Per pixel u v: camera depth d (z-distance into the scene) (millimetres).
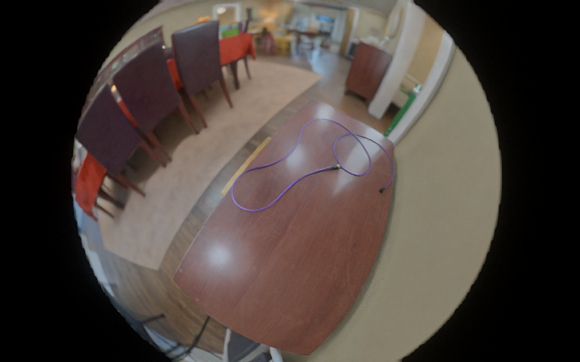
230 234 257
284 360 135
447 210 119
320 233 271
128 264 379
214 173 887
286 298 200
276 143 376
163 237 622
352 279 219
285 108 1275
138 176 808
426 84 225
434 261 96
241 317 166
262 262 236
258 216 281
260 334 144
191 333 270
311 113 454
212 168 904
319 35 1930
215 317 153
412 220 226
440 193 156
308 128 414
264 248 250
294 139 387
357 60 1050
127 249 450
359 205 304
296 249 253
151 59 259
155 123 623
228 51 845
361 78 1224
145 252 518
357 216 290
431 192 190
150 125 588
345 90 1510
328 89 1592
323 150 375
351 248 255
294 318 174
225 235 255
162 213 701
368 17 1457
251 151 996
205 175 874
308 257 246
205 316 410
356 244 259
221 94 1409
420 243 161
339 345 112
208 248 236
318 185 323
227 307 175
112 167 348
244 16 2200
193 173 875
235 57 964
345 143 396
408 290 111
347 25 2111
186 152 962
